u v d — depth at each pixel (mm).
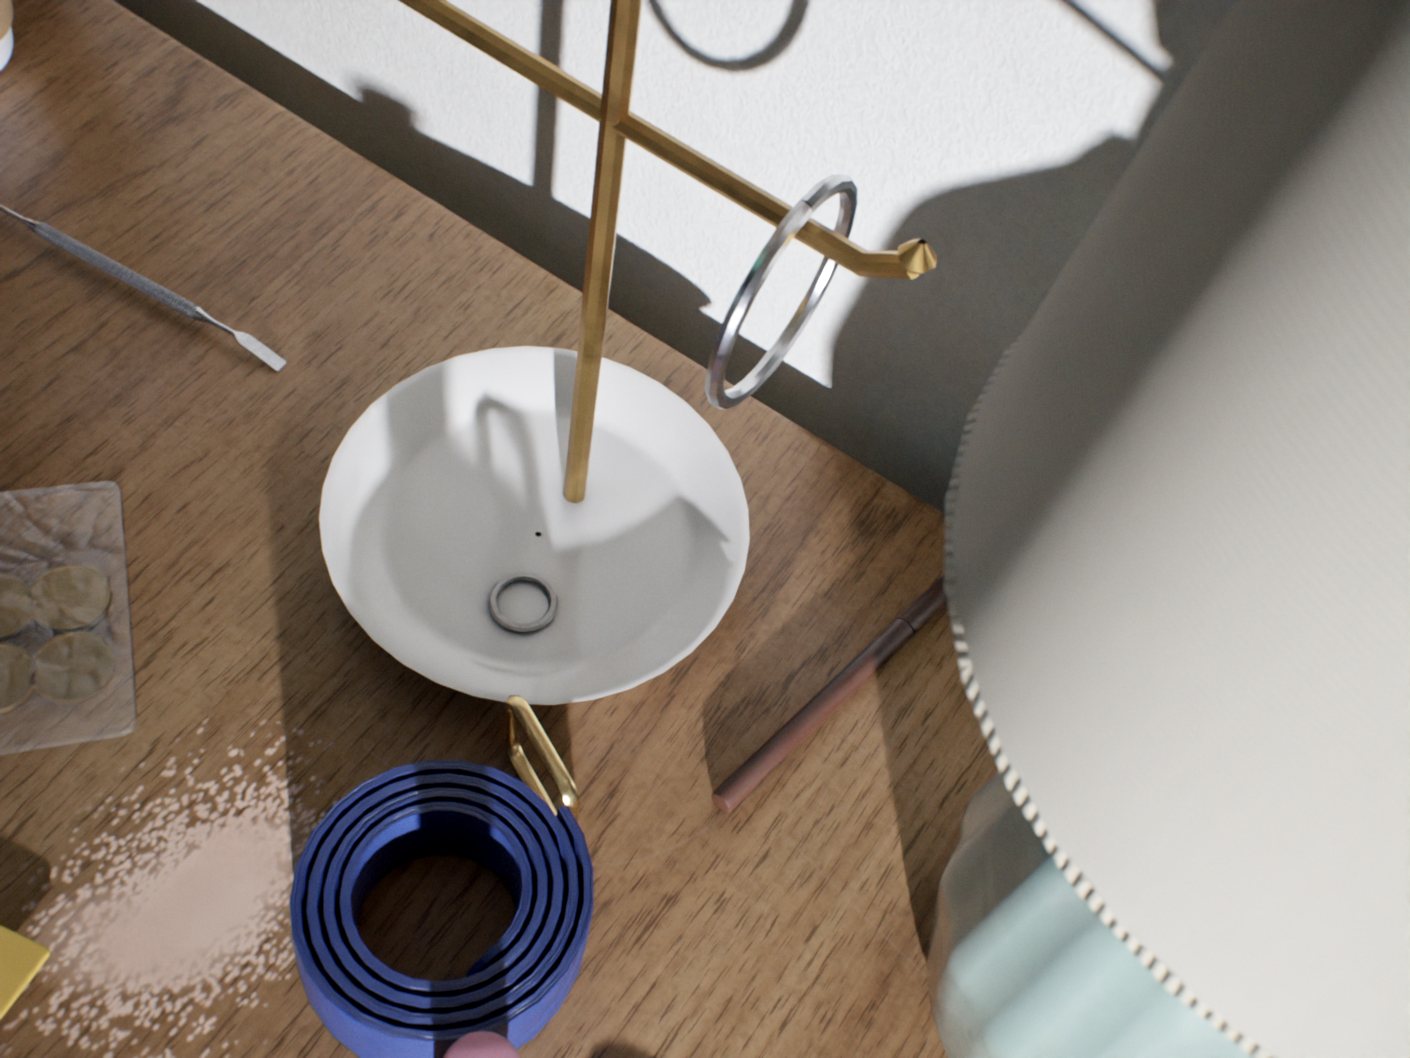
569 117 596
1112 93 462
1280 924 241
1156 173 244
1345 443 199
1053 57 465
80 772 493
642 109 571
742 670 540
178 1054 456
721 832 509
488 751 513
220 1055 457
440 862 493
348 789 501
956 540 301
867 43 498
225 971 469
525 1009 440
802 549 568
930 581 568
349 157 634
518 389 572
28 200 602
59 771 493
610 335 606
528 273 617
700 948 489
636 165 593
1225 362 215
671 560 549
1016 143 492
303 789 499
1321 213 197
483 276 613
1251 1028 259
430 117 642
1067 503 256
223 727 506
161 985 464
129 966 465
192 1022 460
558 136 606
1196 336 222
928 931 501
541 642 527
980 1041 433
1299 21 206
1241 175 214
